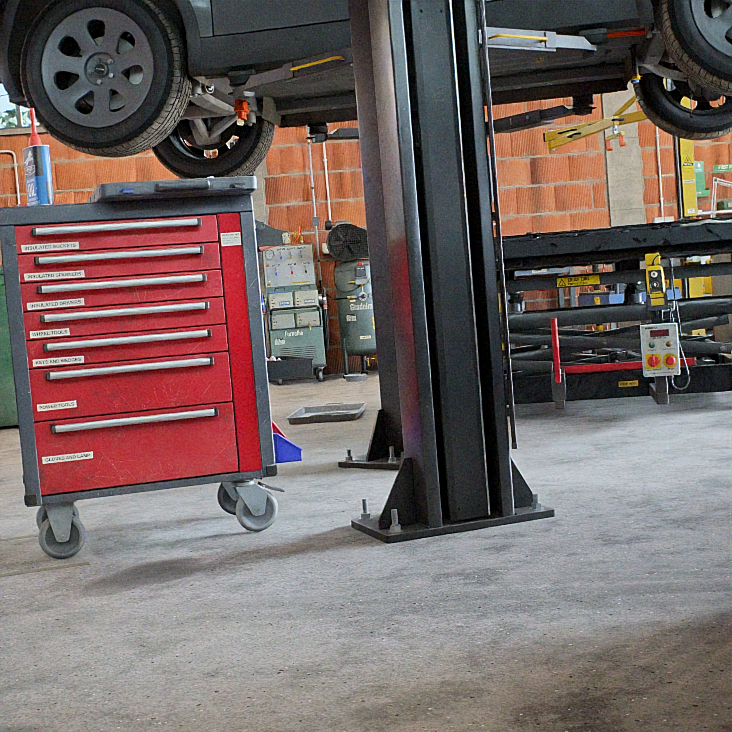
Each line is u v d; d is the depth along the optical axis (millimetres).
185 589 2778
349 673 2059
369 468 4473
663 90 6505
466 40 3150
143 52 5280
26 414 3142
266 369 3332
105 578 2965
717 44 4869
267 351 9942
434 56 3130
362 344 9494
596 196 10120
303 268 9631
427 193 3136
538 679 1948
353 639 2261
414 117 3244
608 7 4949
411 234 3104
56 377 3124
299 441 5529
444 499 3313
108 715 1944
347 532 3296
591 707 1801
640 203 10132
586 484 3750
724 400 5788
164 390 3250
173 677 2117
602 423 5275
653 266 4952
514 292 5751
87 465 3195
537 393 5577
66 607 2698
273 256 9577
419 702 1885
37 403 3151
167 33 5248
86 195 9774
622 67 6533
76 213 3163
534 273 9637
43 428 3158
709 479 3661
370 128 4501
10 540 3595
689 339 6159
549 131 9133
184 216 3282
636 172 10115
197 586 2799
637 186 10122
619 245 5097
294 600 2593
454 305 3170
